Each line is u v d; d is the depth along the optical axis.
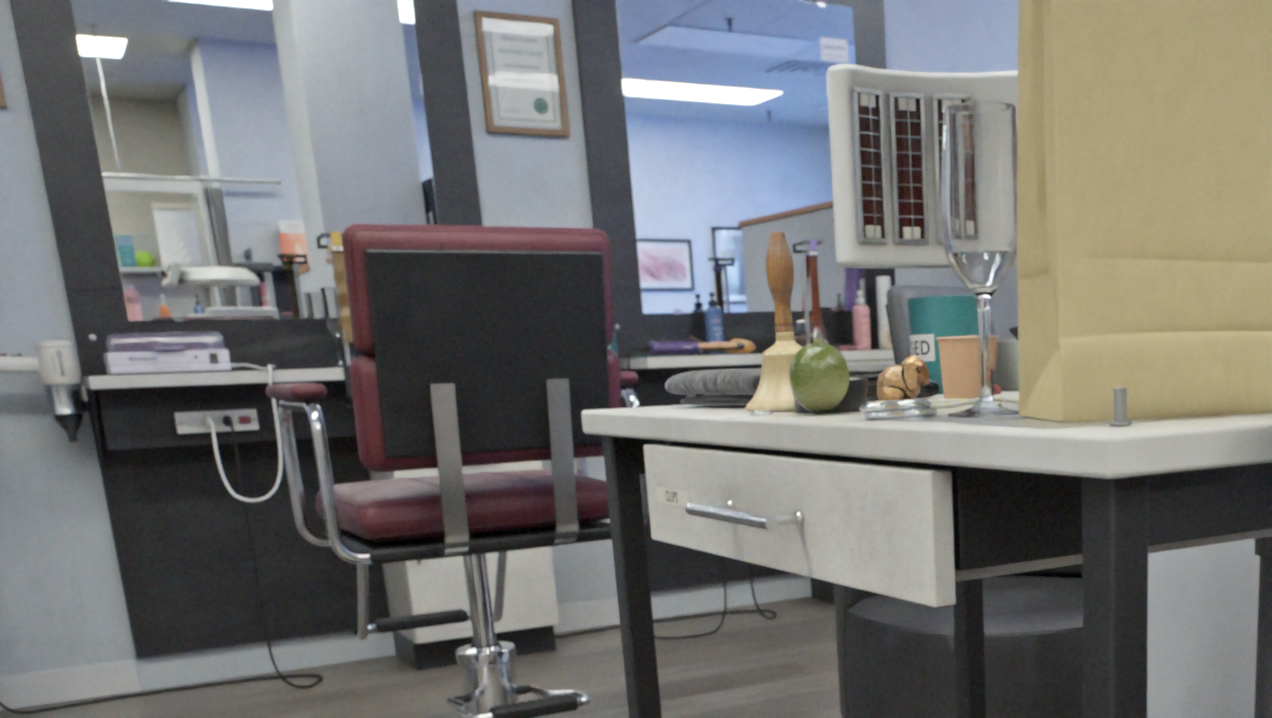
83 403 3.497
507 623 4.018
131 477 3.694
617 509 1.477
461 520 2.393
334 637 4.089
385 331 2.237
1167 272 0.897
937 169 1.556
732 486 1.182
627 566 1.495
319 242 3.566
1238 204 0.897
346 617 4.071
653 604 4.636
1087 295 0.890
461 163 3.998
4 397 3.526
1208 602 1.995
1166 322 0.905
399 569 3.907
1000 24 4.934
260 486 3.873
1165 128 0.875
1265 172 0.897
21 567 3.619
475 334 2.317
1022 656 2.159
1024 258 0.961
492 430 2.389
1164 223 0.889
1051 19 0.846
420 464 2.355
